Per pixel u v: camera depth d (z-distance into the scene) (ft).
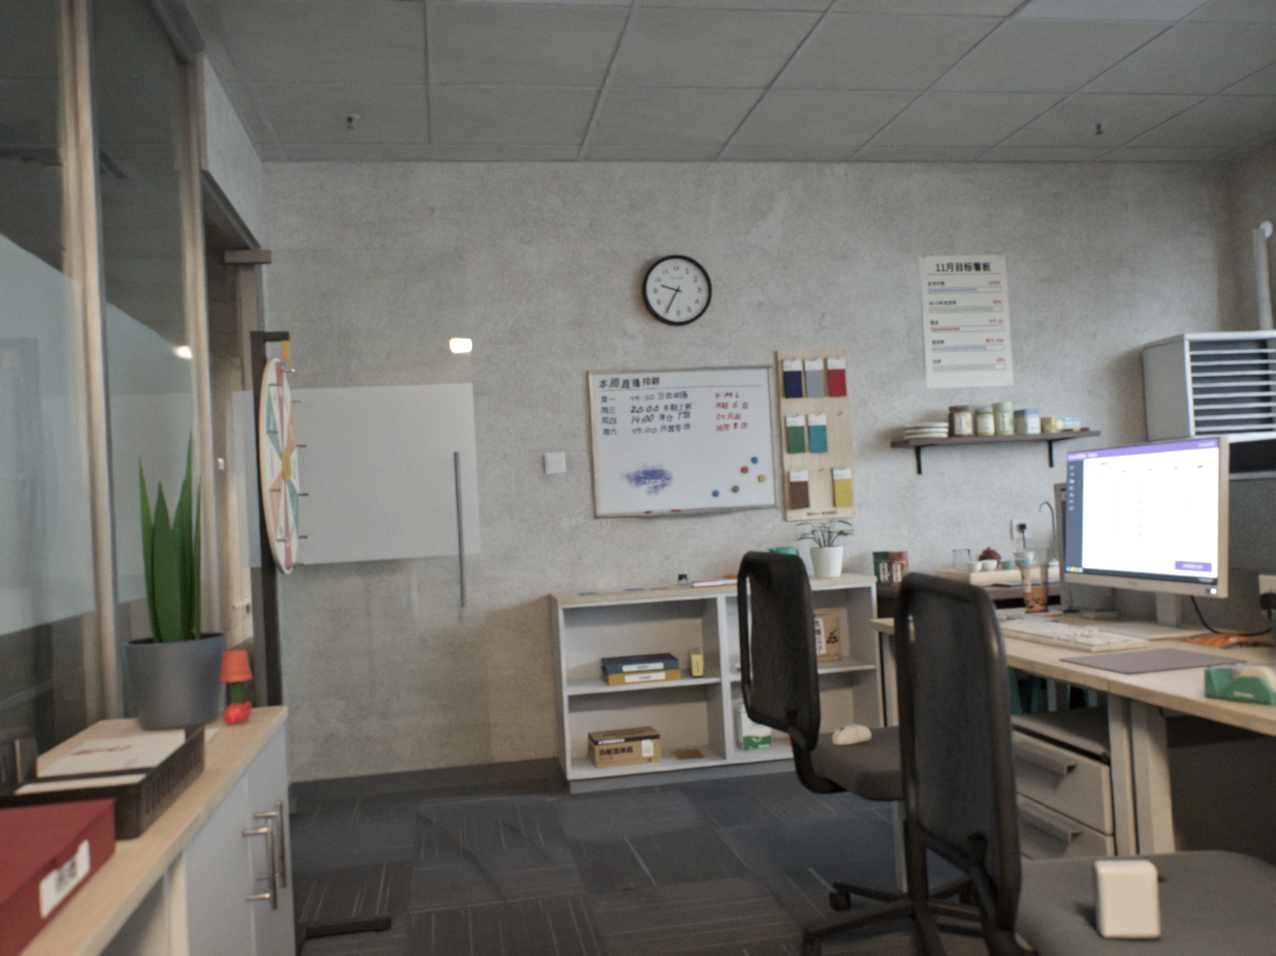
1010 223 16.100
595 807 13.025
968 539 15.819
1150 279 16.480
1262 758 6.642
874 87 12.851
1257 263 16.055
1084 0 10.809
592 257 14.971
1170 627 7.966
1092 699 10.061
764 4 10.541
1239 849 6.594
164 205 15.913
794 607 8.398
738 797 13.114
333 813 13.409
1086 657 6.985
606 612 14.770
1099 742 6.766
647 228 15.122
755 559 8.659
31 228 16.694
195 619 6.387
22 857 3.164
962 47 11.827
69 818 3.574
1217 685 5.522
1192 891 5.316
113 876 3.540
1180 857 5.726
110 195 15.335
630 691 14.793
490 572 14.586
